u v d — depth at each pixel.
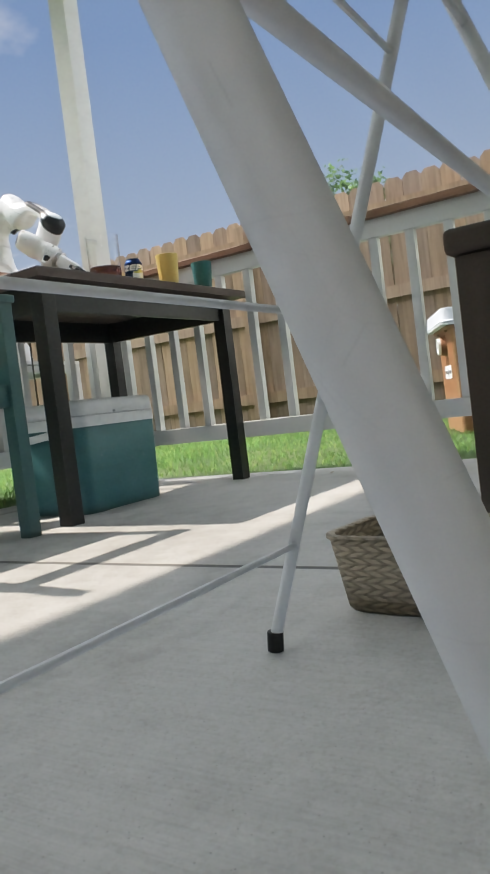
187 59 0.102
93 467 2.313
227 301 0.559
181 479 3.132
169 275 2.594
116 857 0.470
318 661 0.774
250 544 1.473
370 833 0.462
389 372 0.093
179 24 0.101
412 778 0.520
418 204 2.466
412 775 0.524
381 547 0.885
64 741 0.654
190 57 0.101
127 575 1.323
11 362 1.931
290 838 0.467
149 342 3.176
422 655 0.754
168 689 0.747
